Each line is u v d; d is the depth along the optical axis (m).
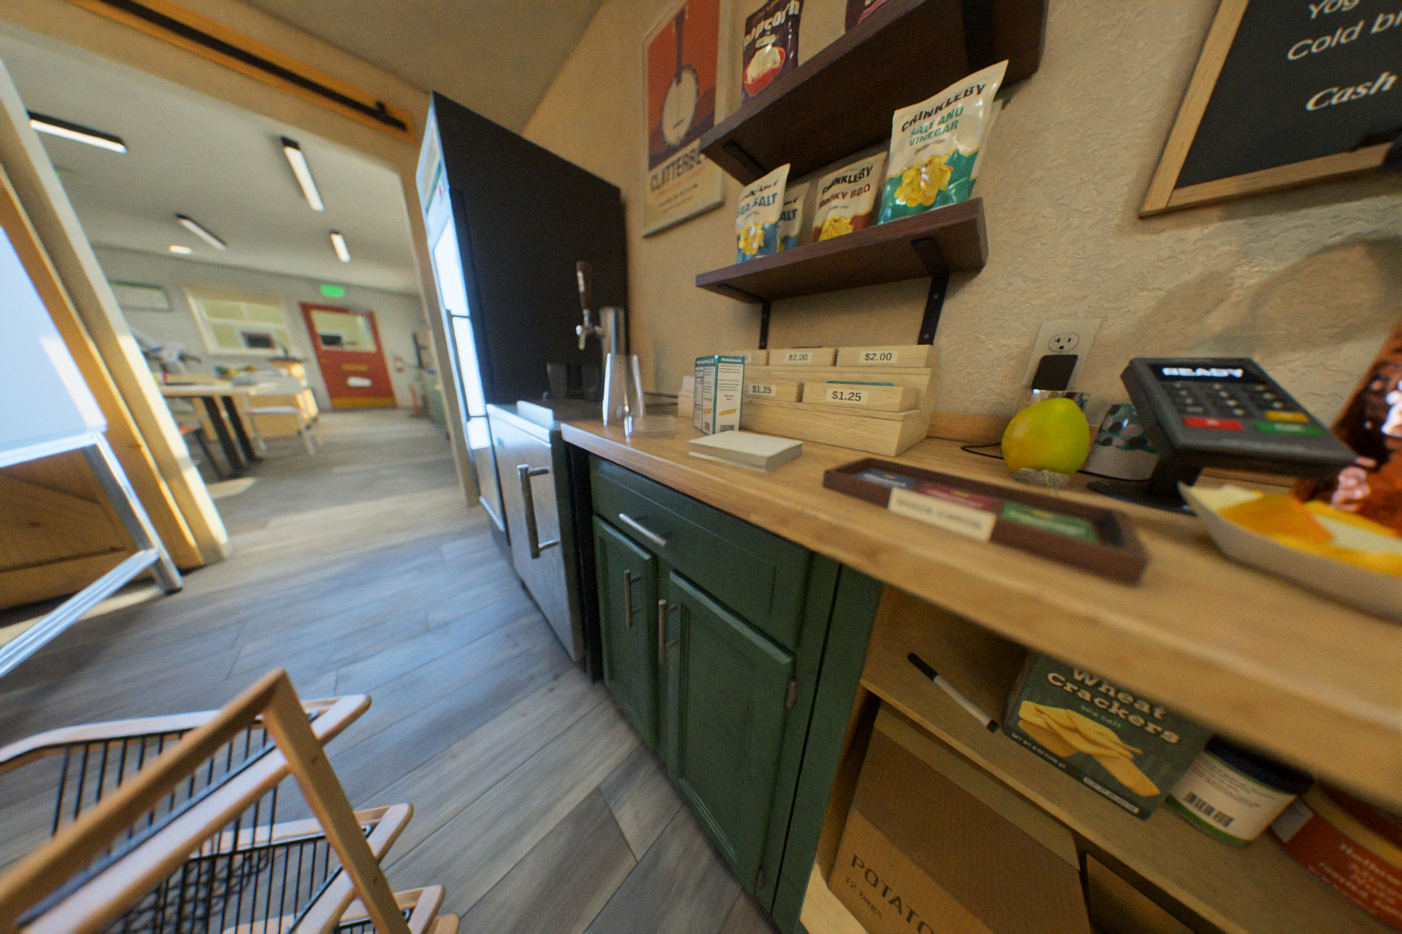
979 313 0.607
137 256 4.564
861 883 0.481
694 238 1.081
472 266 0.987
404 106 1.594
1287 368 0.409
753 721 0.434
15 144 1.031
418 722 0.872
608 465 0.618
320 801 0.294
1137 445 0.401
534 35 1.329
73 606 0.948
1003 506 0.282
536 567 0.980
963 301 0.621
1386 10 0.331
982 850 0.425
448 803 0.714
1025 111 0.523
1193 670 0.143
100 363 1.191
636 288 1.364
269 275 5.382
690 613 0.514
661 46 1.010
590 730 0.872
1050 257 0.532
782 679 0.381
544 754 0.813
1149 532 0.258
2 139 1.017
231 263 4.881
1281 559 0.196
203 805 0.243
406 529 1.876
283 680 0.265
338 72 1.434
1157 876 0.334
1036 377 0.546
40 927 0.178
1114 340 0.501
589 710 0.923
